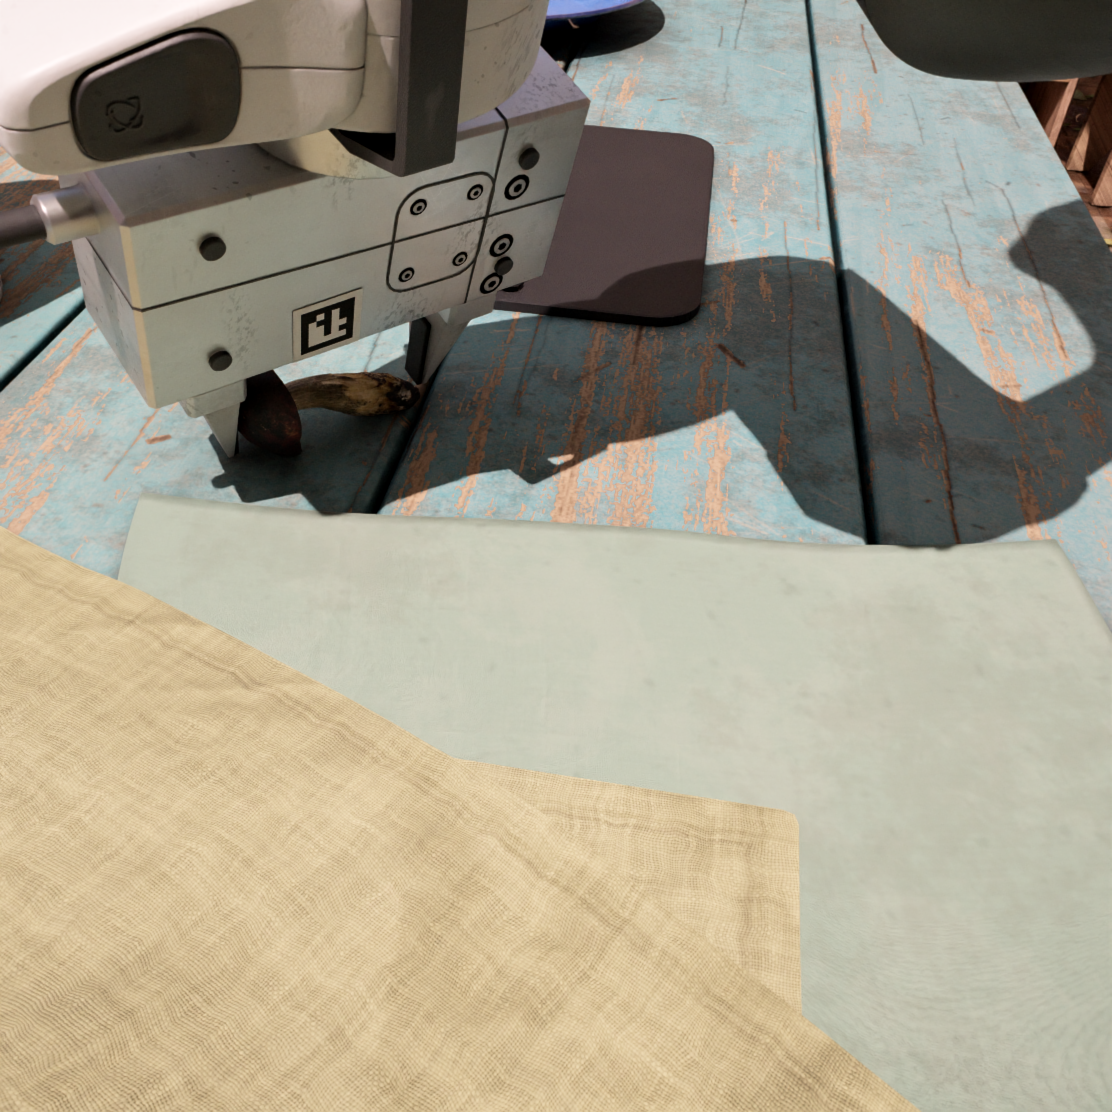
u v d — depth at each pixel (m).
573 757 0.264
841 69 0.692
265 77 0.205
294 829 0.242
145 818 0.243
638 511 0.340
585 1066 0.206
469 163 0.281
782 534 0.334
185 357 0.275
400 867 0.235
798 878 0.240
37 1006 0.207
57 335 0.415
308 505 0.336
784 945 0.227
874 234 0.506
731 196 0.532
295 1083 0.201
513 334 0.421
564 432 0.372
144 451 0.353
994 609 0.310
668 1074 0.205
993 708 0.282
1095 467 0.369
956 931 0.233
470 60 0.220
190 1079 0.198
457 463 0.355
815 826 0.252
